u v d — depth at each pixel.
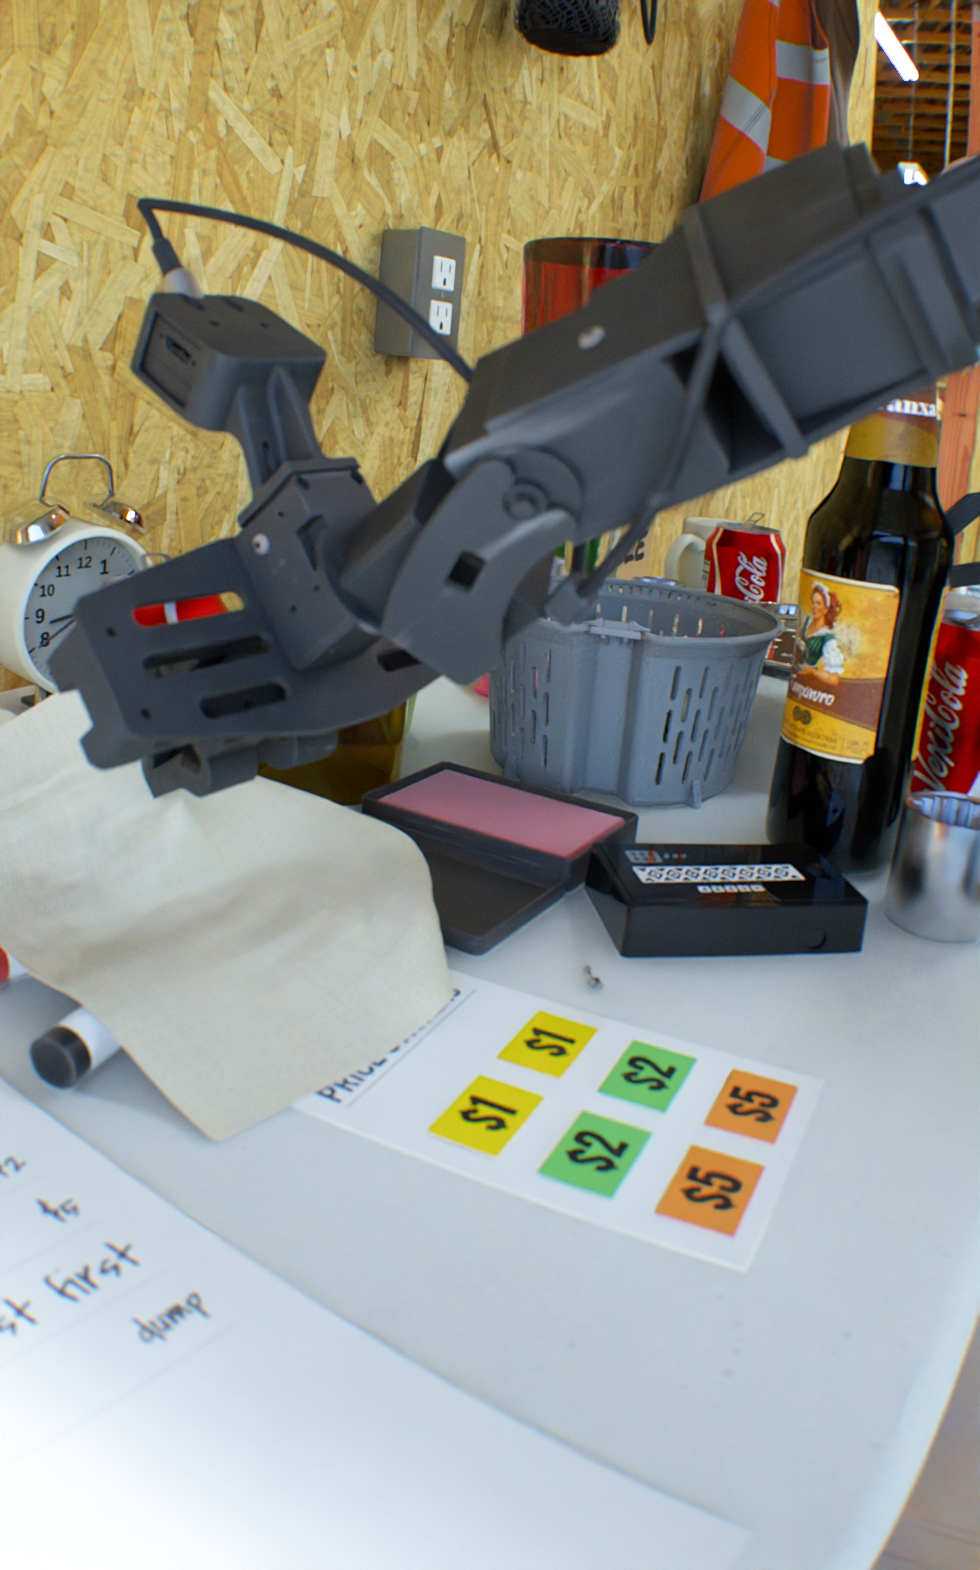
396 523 0.299
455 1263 0.262
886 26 8.486
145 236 0.768
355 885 0.419
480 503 0.267
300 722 0.328
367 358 1.010
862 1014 0.393
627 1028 0.376
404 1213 0.279
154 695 0.300
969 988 0.413
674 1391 0.223
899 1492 0.192
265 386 0.338
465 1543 0.178
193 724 0.304
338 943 0.387
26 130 0.663
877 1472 0.195
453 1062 0.349
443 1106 0.326
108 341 0.761
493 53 1.080
